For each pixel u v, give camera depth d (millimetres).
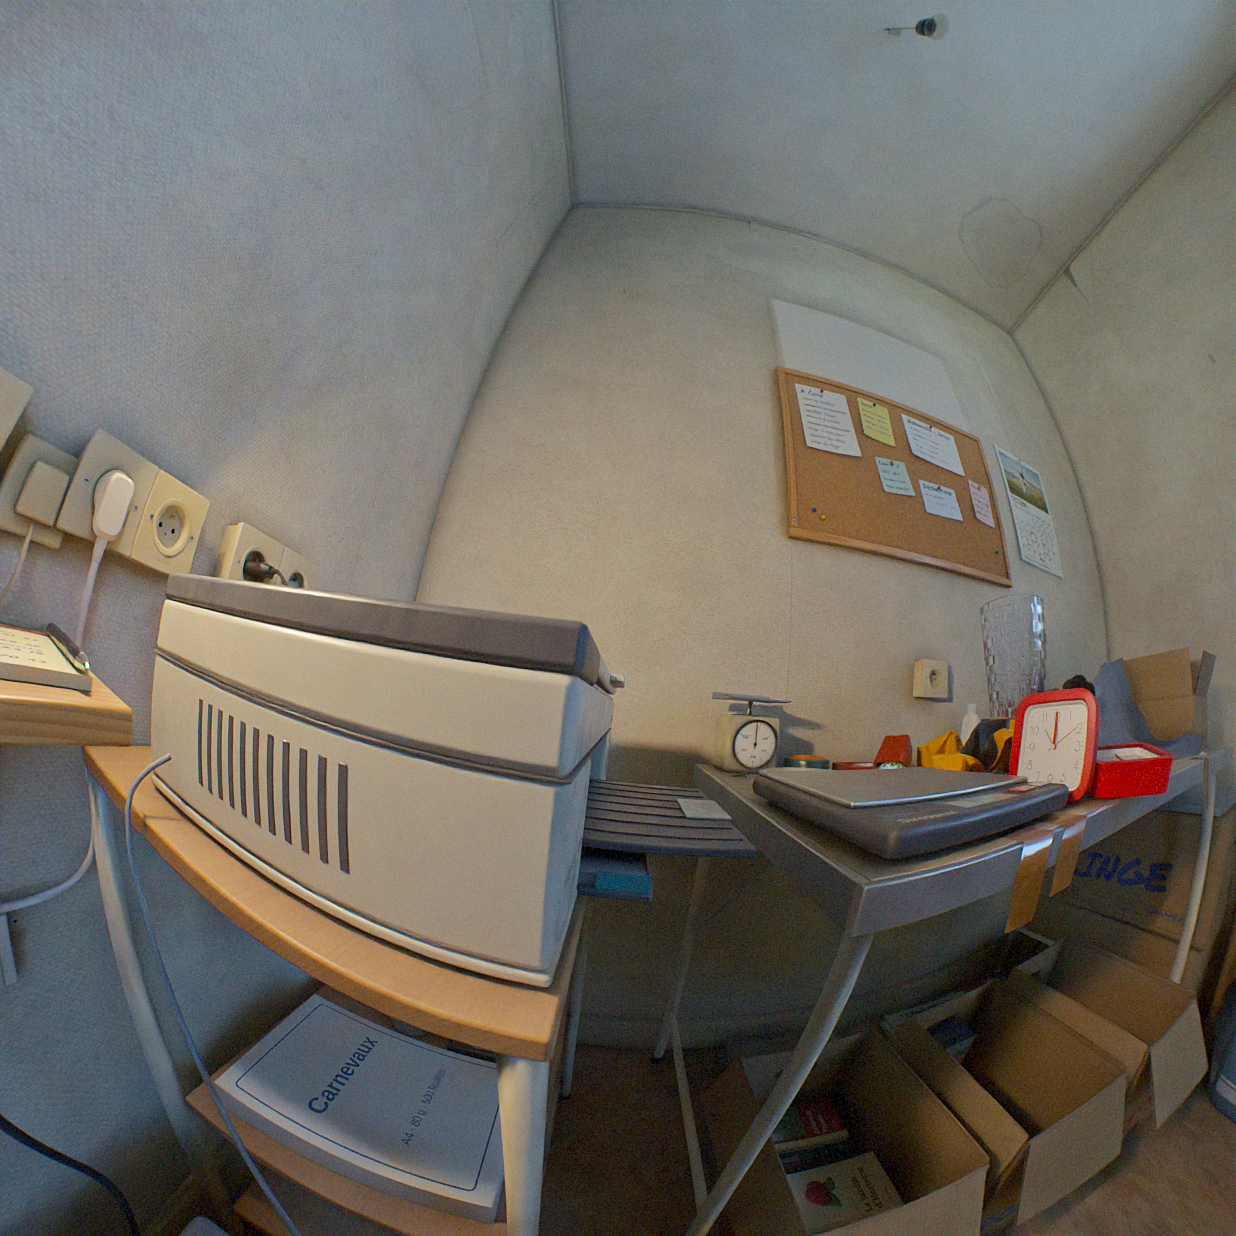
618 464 897
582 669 151
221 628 151
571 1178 195
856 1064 334
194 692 144
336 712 144
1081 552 871
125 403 123
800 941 684
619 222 1150
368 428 561
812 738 779
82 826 91
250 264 189
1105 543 809
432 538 867
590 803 326
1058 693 253
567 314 1008
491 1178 97
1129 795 147
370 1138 99
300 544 460
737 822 424
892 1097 213
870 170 686
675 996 600
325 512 504
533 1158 69
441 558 858
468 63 220
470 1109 182
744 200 1064
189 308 147
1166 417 375
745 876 725
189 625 151
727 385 946
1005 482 905
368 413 549
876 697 793
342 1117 108
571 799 148
